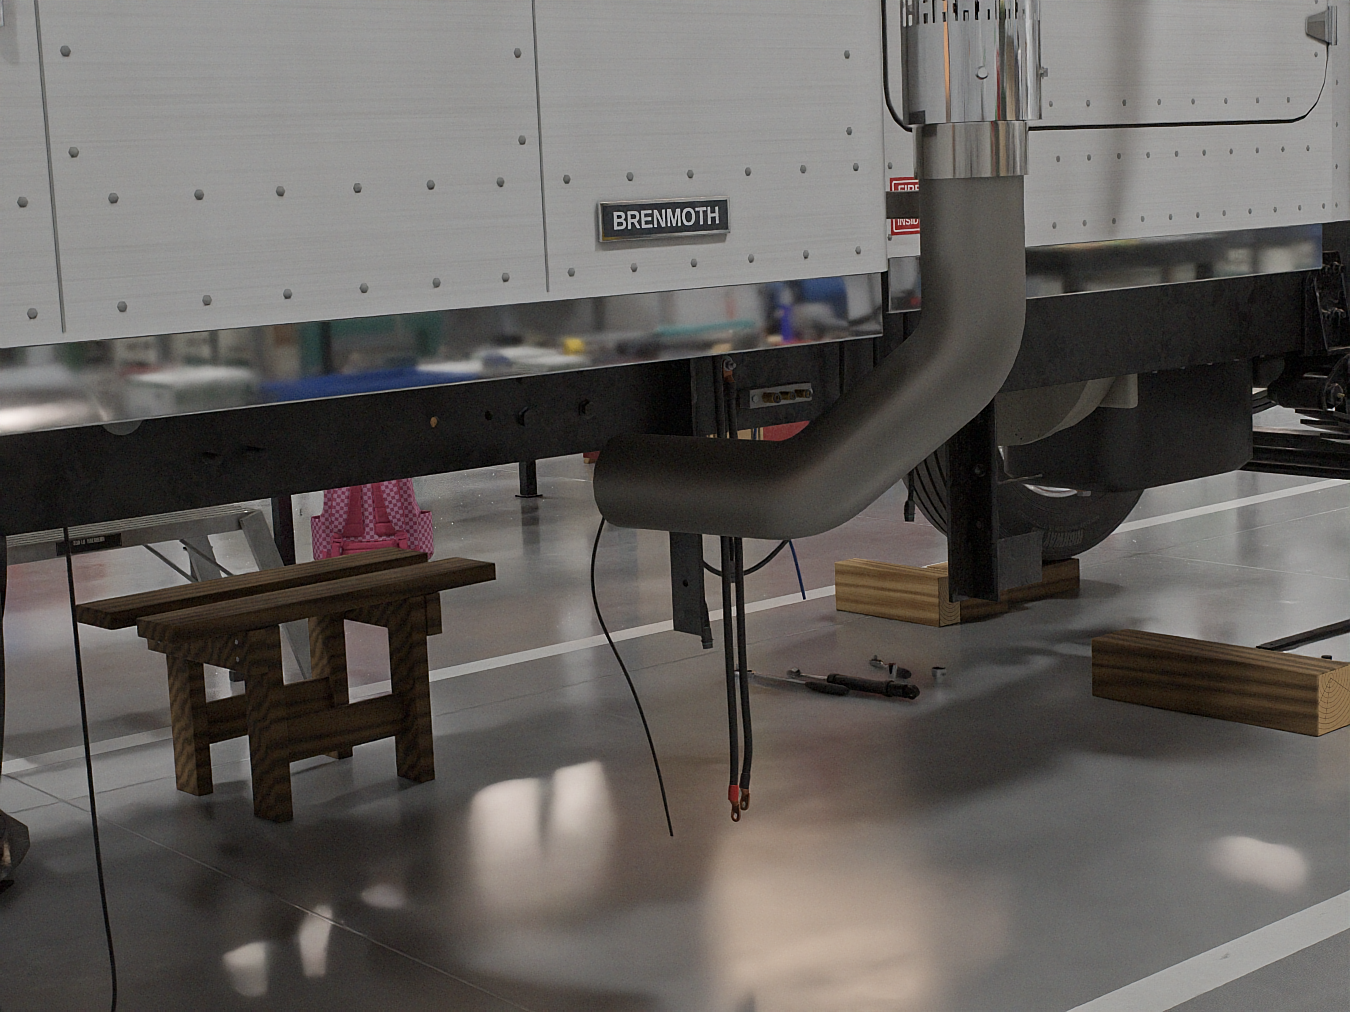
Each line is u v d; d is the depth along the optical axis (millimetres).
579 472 9369
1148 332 4372
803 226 2684
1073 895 3716
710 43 2561
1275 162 3814
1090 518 6338
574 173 2448
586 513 8208
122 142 2093
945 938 3536
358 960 3550
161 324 2137
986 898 3720
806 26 2658
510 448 3371
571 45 2430
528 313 2446
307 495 9017
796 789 4424
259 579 4609
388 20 2273
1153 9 3552
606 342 2522
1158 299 4384
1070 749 4636
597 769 4638
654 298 2563
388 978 3463
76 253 2073
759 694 5243
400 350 2340
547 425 3413
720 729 4929
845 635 5866
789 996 3316
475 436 3326
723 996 3327
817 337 2741
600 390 3476
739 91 2597
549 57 2412
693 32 2543
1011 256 2907
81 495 2917
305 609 4353
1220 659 4806
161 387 2162
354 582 4526
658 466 3154
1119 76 3511
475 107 2354
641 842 4116
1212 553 6838
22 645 6200
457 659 5774
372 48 2264
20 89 2023
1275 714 4718
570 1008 3305
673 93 2531
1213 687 4829
